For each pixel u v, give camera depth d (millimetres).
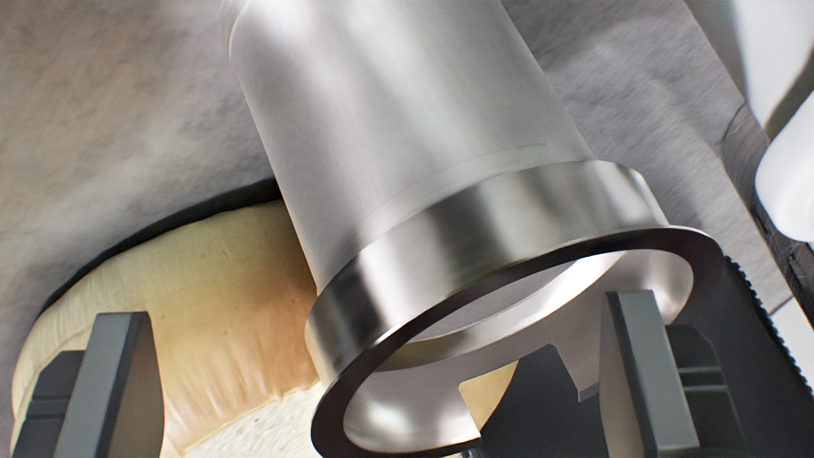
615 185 246
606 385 201
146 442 195
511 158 247
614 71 377
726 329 473
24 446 179
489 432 479
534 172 240
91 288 344
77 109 300
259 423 345
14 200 318
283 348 331
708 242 249
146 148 322
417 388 292
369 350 230
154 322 330
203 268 336
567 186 240
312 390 345
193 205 350
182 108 314
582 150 259
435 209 237
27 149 304
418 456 285
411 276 235
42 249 340
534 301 296
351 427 268
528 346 298
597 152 413
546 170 241
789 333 599
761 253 539
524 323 299
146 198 339
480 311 297
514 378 484
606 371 200
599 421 471
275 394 332
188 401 327
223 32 290
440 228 236
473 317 297
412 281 235
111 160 320
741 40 275
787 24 265
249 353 328
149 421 198
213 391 327
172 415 327
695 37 379
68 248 344
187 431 329
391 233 239
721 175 462
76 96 296
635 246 237
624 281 287
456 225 235
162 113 313
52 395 188
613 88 384
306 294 336
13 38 273
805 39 262
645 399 177
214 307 330
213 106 318
